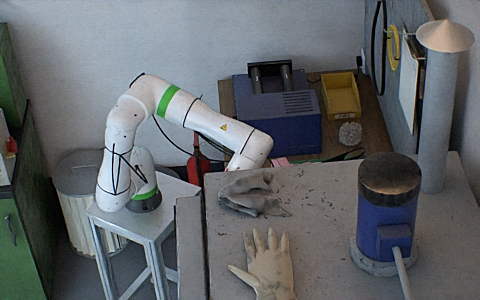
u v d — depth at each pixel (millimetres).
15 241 3671
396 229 2084
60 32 3828
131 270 4231
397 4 3068
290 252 2293
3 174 3474
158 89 3012
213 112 3008
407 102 2920
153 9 3785
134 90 2983
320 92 3877
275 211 2410
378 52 3535
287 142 3511
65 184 4076
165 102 3002
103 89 4051
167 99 3001
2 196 3498
